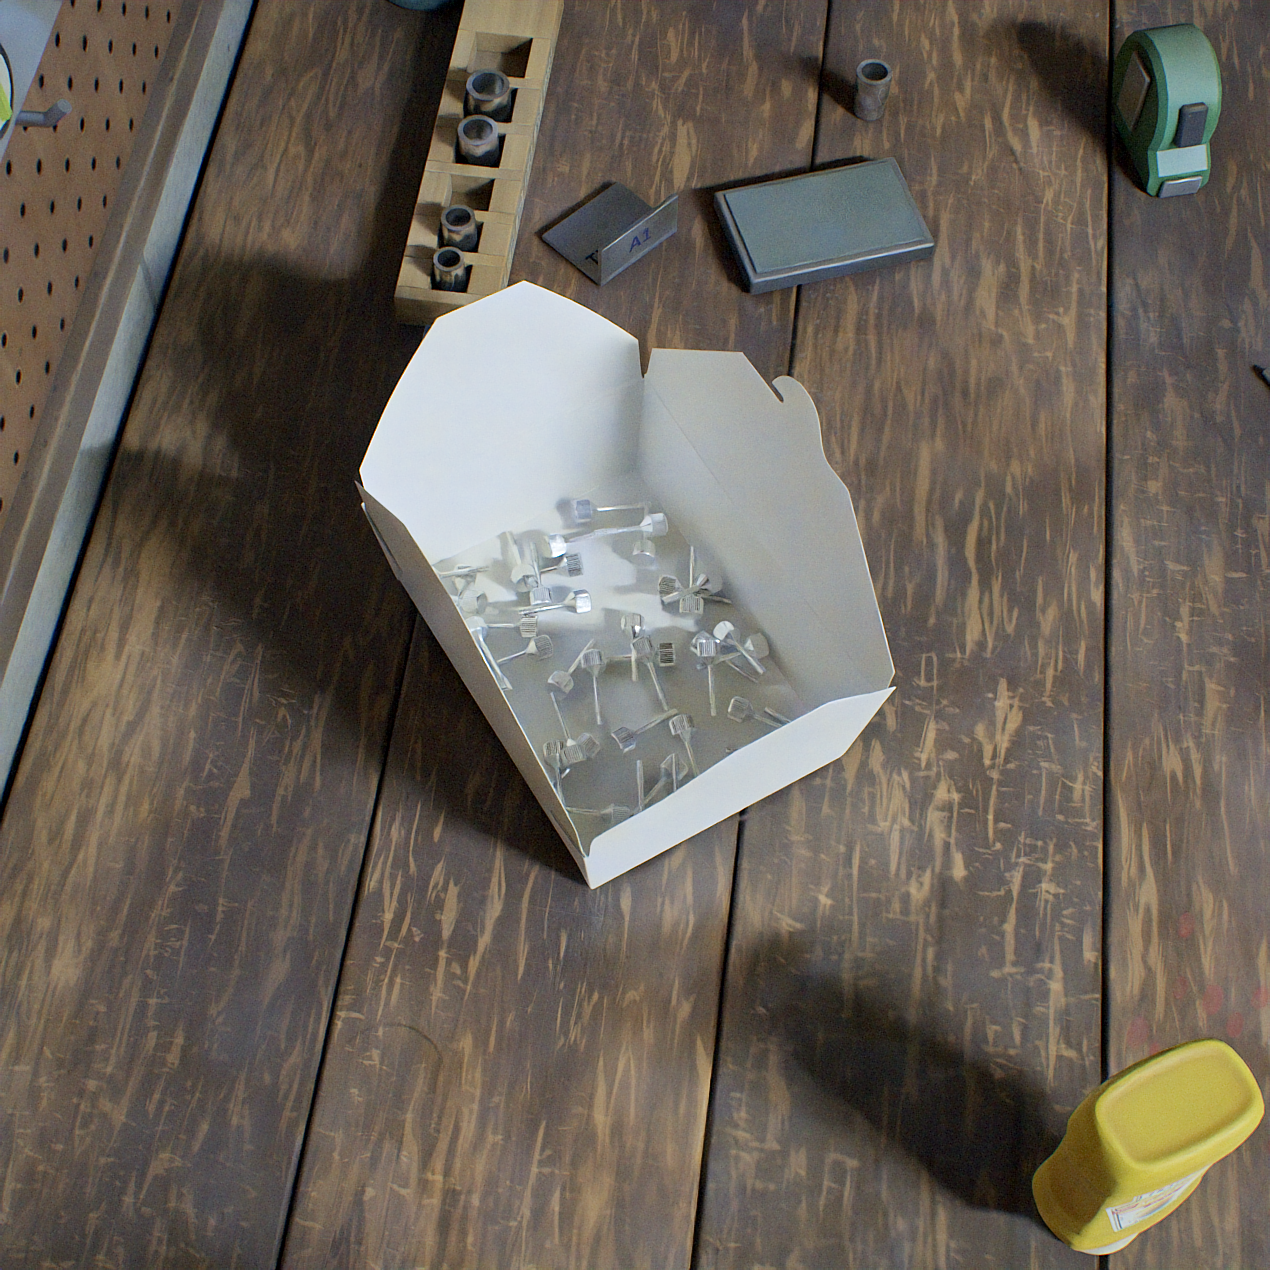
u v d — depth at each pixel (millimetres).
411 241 1117
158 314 1133
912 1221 876
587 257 1139
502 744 988
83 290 956
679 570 1040
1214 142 1205
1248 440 1093
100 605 1022
